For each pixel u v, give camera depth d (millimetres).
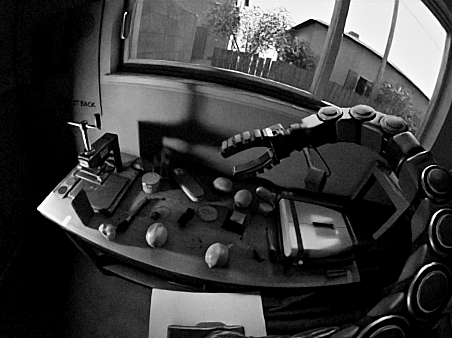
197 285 1026
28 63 605
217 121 783
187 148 882
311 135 251
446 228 57
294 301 836
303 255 564
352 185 894
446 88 439
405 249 725
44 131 932
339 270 555
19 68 614
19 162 906
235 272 544
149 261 514
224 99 722
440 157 644
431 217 78
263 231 708
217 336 230
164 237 550
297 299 817
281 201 777
